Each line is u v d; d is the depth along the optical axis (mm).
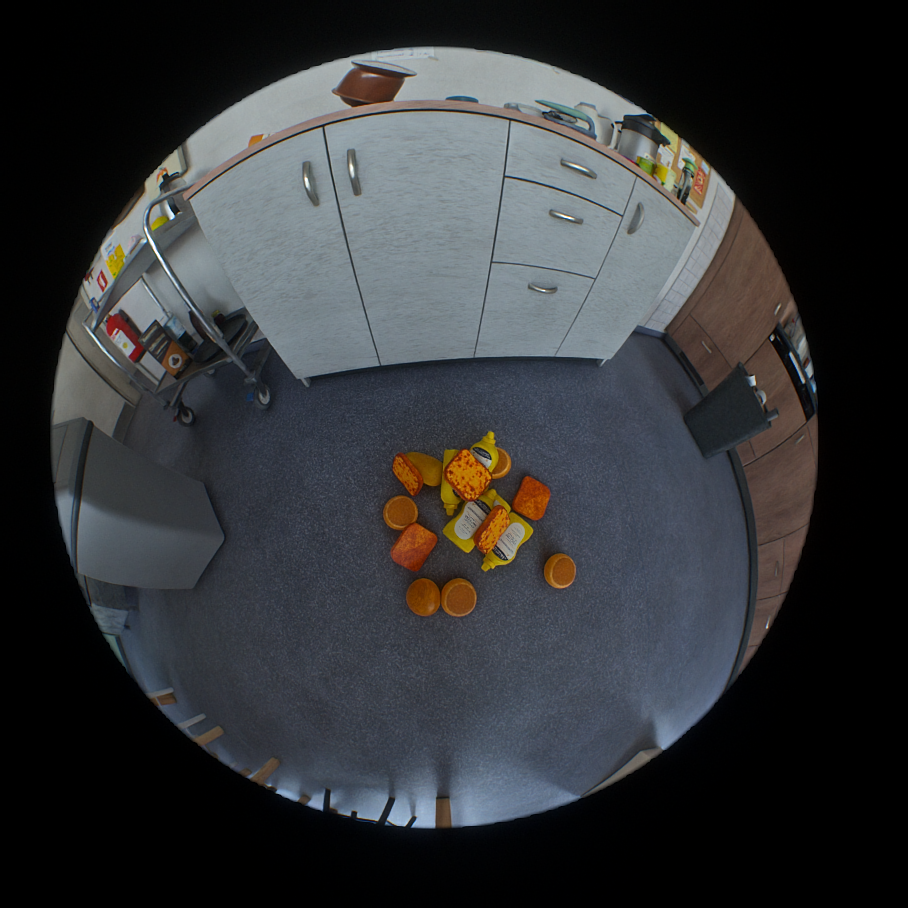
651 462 686
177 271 413
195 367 580
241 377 933
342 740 246
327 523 613
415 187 292
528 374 891
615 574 508
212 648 331
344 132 143
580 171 209
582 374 903
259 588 495
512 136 169
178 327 491
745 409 363
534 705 327
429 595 462
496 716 320
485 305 608
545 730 258
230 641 374
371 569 555
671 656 274
